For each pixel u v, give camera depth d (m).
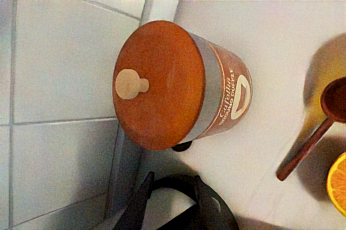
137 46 0.179
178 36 0.150
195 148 0.291
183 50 0.147
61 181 0.275
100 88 0.274
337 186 0.158
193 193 0.269
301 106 0.201
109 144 0.322
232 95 0.185
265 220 0.227
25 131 0.216
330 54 0.182
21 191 0.235
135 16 0.273
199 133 0.176
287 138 0.211
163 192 0.268
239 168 0.248
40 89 0.213
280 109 0.215
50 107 0.229
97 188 0.335
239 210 0.249
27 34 0.185
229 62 0.188
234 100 0.191
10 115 0.200
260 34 0.225
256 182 0.234
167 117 0.158
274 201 0.221
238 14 0.240
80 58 0.237
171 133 0.158
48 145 0.243
